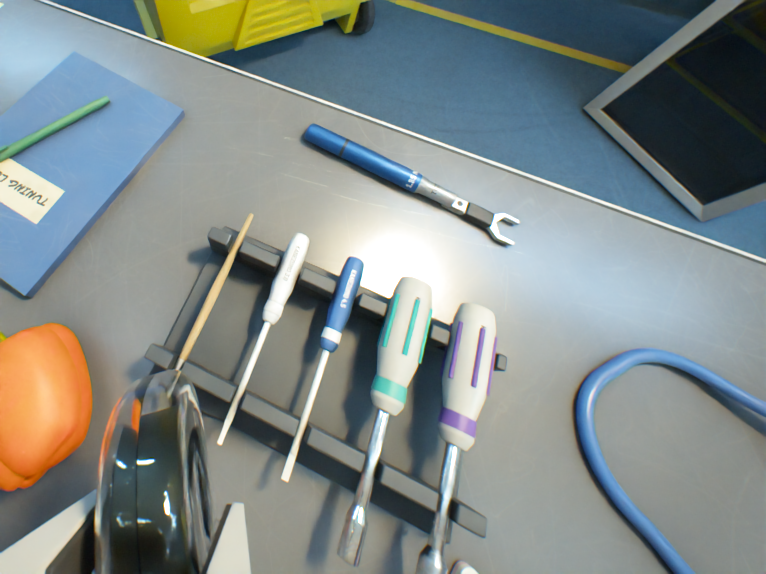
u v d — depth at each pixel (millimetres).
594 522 265
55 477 270
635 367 310
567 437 287
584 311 330
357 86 1514
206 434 284
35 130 390
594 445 277
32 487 268
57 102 407
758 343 320
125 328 316
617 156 1386
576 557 256
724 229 1262
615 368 301
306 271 296
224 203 370
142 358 306
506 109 1475
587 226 366
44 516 260
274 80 1520
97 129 392
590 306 332
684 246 358
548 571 253
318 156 396
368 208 370
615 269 347
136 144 385
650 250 356
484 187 383
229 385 259
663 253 355
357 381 296
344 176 386
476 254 351
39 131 379
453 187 382
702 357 314
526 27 1687
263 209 368
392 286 336
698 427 292
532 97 1505
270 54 1584
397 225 363
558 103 1493
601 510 268
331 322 286
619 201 1302
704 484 276
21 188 360
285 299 296
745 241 1244
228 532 111
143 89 417
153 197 371
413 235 358
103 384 297
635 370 309
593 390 293
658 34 1683
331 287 291
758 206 1304
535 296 335
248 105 425
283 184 380
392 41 1632
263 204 370
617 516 266
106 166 373
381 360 269
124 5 1703
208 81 440
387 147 403
